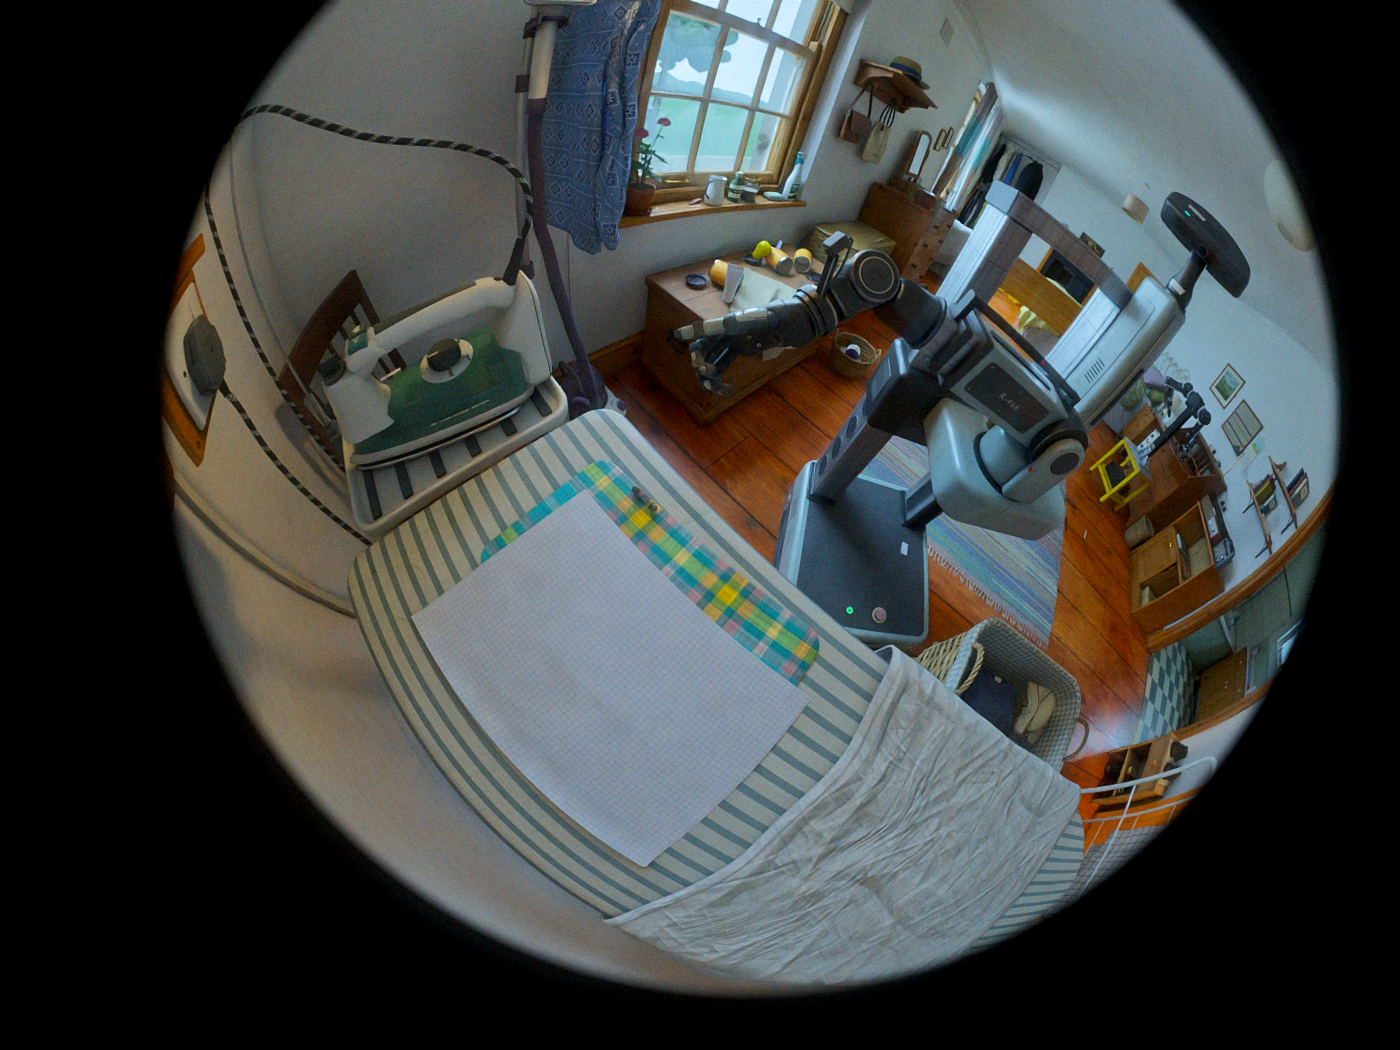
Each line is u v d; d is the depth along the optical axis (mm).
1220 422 1264
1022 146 3748
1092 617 1224
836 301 396
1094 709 812
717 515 340
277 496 180
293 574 149
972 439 601
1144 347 375
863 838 139
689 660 239
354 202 354
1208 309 1728
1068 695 428
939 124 2202
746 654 253
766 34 884
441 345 282
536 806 116
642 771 167
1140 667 955
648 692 213
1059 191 3686
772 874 109
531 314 318
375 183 375
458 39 279
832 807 164
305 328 286
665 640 246
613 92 385
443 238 627
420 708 129
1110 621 1211
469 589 217
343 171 279
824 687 246
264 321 198
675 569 289
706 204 1309
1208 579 716
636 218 1073
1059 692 453
